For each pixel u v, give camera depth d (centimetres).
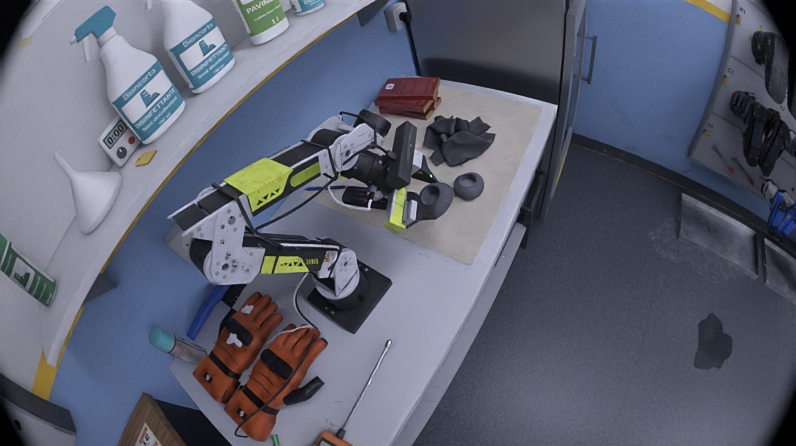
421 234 77.4
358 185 90.3
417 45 114.1
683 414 93.3
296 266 50.1
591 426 108.4
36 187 31.3
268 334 68.5
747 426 66.4
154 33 43.0
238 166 75.7
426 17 100.9
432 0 93.5
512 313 147.9
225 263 38.1
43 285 27.9
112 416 53.3
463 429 123.3
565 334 135.6
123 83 33.9
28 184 29.3
